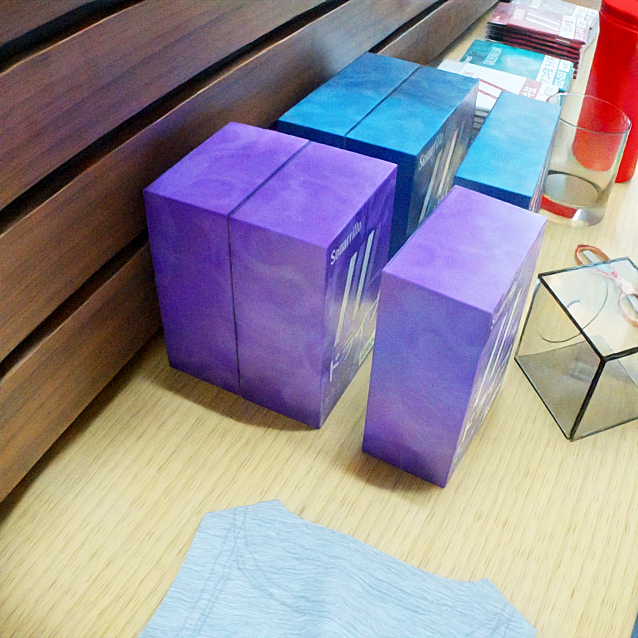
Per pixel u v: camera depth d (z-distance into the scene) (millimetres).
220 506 398
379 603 354
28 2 266
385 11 636
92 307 395
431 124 484
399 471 419
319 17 523
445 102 512
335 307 387
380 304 347
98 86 332
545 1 996
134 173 388
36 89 294
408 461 411
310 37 520
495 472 419
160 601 351
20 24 267
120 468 413
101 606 346
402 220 489
